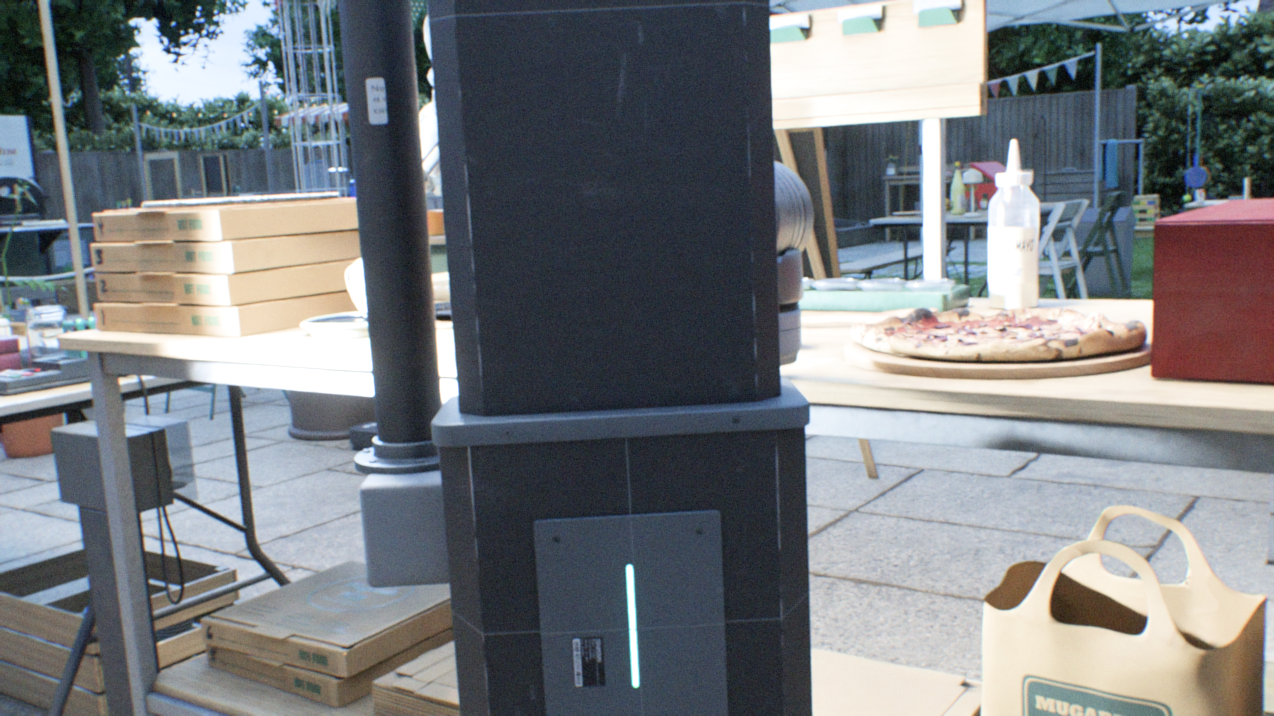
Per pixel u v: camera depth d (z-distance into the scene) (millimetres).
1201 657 1158
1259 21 19572
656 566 812
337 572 2241
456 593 832
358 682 1905
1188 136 14840
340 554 3692
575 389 807
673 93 774
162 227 1821
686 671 826
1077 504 3825
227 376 1740
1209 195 14394
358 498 4345
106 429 1927
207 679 2016
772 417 796
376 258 908
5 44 19633
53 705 2261
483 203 784
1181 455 1031
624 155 781
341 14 886
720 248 793
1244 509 3684
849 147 17106
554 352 802
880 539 3570
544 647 820
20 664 2654
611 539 808
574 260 792
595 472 802
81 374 2269
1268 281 1021
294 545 3808
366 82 883
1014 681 1281
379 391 931
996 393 1076
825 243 4078
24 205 8885
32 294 8841
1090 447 1073
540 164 780
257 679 1994
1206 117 14727
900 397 1128
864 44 1727
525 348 801
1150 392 1037
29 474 4996
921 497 3991
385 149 892
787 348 1142
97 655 2495
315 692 1905
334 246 1903
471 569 816
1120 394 1035
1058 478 4139
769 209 803
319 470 4808
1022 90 17807
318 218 1868
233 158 20548
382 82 883
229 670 2038
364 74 883
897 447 4699
